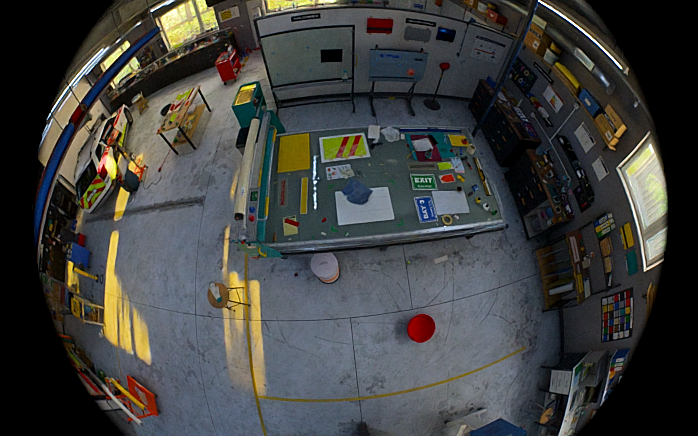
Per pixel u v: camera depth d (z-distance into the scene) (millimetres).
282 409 2187
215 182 3665
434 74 4032
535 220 3135
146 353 2236
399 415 2165
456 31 2965
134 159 3380
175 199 3529
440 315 2789
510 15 2458
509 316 2695
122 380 1735
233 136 4125
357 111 4347
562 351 2182
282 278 3012
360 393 2345
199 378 2247
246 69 5331
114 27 675
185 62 5076
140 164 3975
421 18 2805
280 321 2761
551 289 2646
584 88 1471
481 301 2836
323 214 2443
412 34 3117
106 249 2994
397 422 2110
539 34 1829
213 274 2990
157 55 4554
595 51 949
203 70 5678
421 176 2629
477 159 2762
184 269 2990
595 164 1821
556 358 2192
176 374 2194
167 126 3265
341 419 2154
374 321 2783
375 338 2685
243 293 2899
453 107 4531
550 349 2309
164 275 2916
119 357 1995
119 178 3098
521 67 2946
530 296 2794
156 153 4082
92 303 2158
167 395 1944
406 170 2683
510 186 3618
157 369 2147
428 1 4726
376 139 2753
